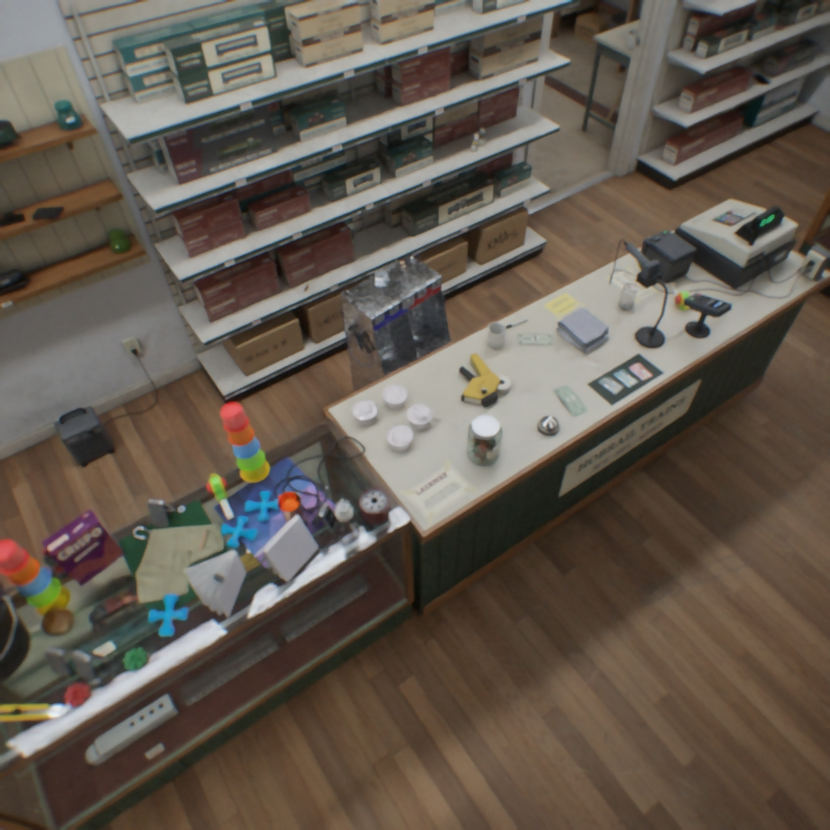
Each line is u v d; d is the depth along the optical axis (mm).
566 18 7258
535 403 2661
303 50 2918
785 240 3082
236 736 2751
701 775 2647
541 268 4613
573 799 2598
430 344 3584
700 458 3603
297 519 2130
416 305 3289
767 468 3560
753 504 3421
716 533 3319
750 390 3729
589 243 4783
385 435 2566
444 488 2413
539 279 4540
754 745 2713
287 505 2284
